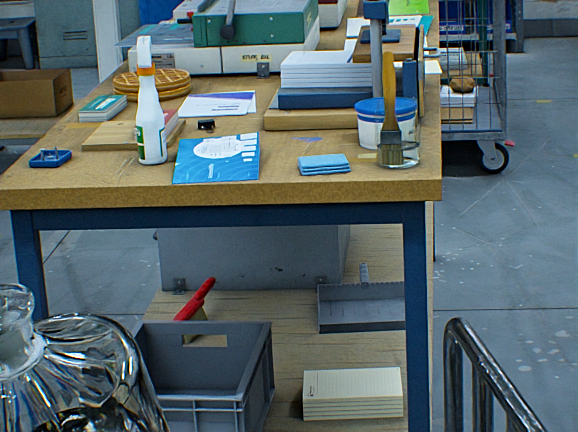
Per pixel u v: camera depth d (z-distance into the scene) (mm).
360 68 2880
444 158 5656
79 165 2531
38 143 2711
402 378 3075
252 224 2416
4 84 5765
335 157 2420
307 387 2936
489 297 4129
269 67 3207
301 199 2359
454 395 2202
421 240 2392
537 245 4559
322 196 2353
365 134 2528
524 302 4074
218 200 2374
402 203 2376
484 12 6004
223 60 3213
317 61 2920
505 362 3665
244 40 3193
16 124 5689
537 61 7473
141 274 4488
